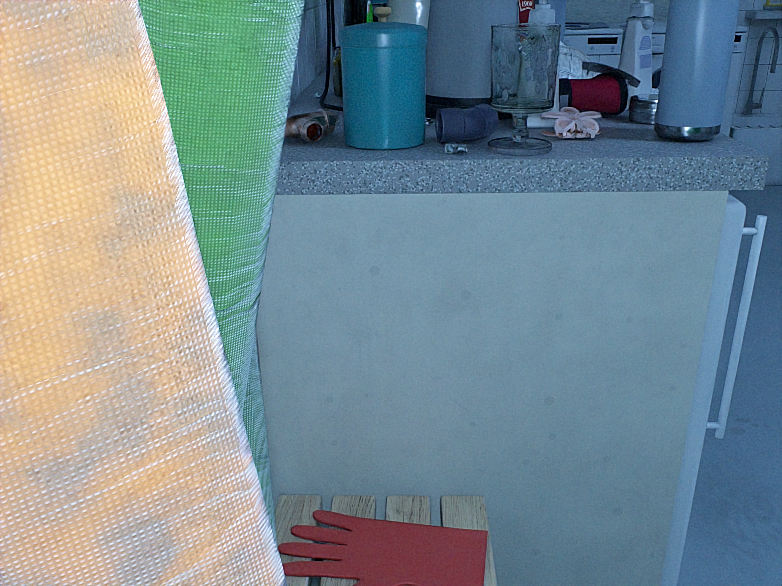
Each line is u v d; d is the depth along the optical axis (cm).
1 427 15.9
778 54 429.1
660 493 104.2
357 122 90.9
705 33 86.7
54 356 15.9
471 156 87.3
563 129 93.7
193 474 18.1
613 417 99.3
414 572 87.3
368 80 88.1
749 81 435.5
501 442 101.4
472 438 101.2
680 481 106.1
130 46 15.0
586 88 108.7
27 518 16.7
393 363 96.8
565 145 92.0
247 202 33.0
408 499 100.3
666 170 85.7
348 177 87.0
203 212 32.3
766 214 362.0
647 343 94.8
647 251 89.8
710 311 95.3
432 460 102.9
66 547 17.4
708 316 95.6
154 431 17.3
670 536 110.1
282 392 99.0
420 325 94.5
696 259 90.0
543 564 109.9
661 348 95.0
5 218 15.2
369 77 87.9
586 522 106.6
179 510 18.3
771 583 143.9
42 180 15.3
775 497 167.4
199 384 17.5
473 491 104.8
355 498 100.7
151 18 28.7
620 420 99.5
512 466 102.9
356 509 98.6
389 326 94.7
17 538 16.8
